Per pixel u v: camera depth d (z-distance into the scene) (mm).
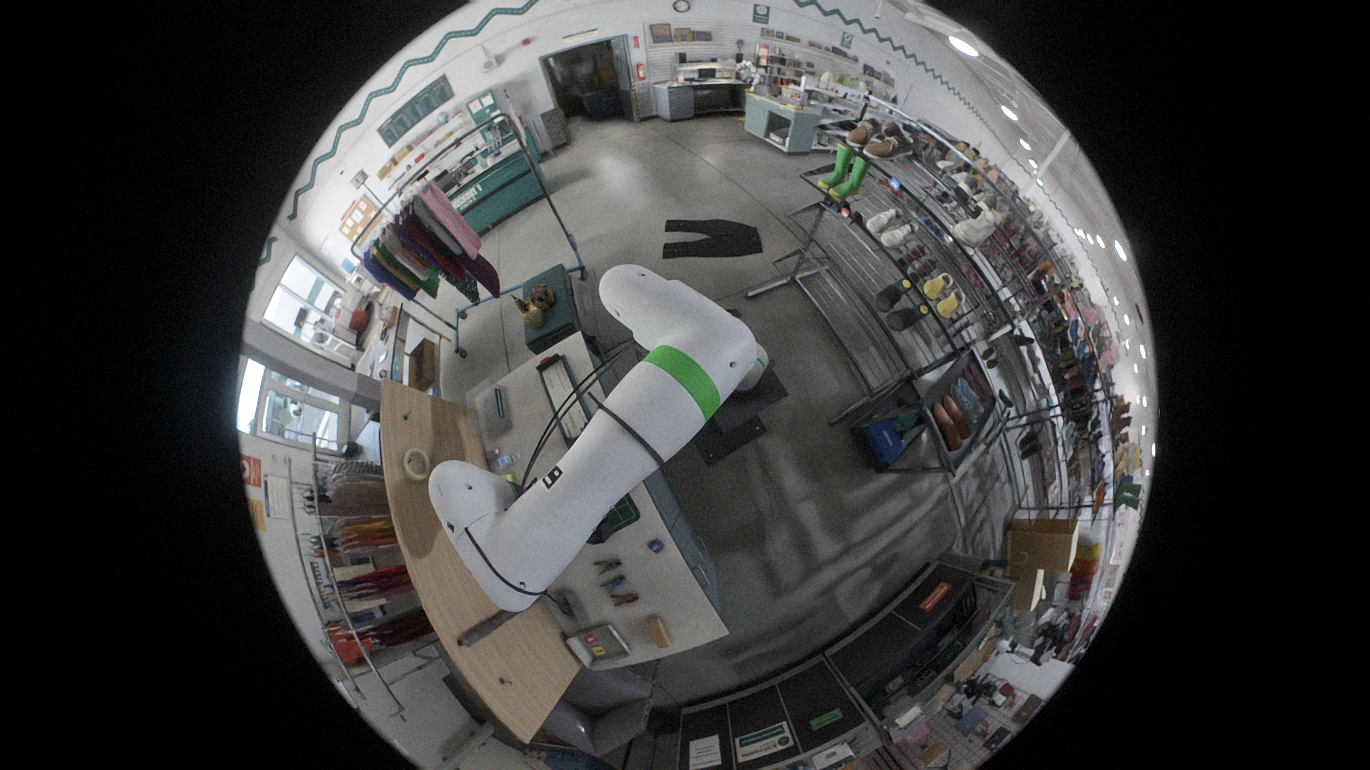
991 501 1476
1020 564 593
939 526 1484
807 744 466
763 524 1578
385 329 1141
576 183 2579
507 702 248
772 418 1751
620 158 2730
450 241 1041
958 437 844
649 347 382
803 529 1560
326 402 1270
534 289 1399
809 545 1529
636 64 1878
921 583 1223
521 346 1927
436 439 607
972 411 912
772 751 495
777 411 1762
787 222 2250
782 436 1720
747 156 2678
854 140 572
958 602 818
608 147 2900
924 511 1532
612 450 269
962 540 1418
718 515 1600
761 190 2410
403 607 1153
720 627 700
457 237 1075
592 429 282
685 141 2848
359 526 417
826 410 1758
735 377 346
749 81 2558
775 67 2223
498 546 206
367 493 581
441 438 634
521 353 1910
